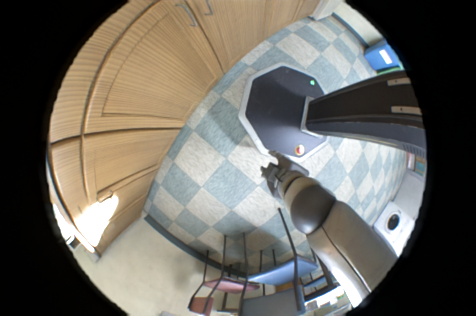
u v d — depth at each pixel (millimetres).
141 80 214
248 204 891
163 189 945
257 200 877
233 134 784
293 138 507
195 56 311
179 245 1040
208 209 938
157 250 794
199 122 785
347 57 485
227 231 981
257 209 896
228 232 983
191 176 882
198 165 856
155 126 432
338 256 54
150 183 768
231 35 320
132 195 584
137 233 770
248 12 212
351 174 753
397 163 585
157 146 571
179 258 892
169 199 964
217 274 972
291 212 140
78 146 98
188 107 580
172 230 1074
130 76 169
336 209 92
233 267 1159
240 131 776
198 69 392
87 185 165
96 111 125
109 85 122
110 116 184
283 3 173
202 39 248
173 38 175
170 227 1065
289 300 200
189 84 431
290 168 210
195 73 400
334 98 257
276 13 257
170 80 320
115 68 105
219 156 826
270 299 259
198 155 839
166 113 451
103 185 270
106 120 175
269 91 470
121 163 348
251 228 948
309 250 997
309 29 477
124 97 199
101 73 76
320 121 343
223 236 1003
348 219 71
